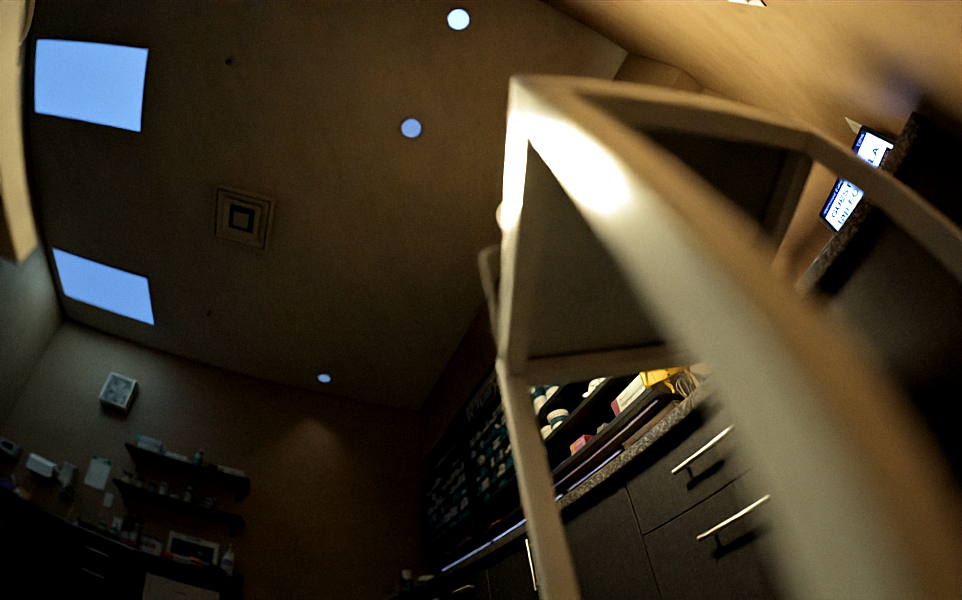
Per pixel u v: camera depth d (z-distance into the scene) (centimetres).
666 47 130.7
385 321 317.0
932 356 31.5
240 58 172.6
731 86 121.5
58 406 205.8
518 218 37.2
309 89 194.0
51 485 162.0
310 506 280.0
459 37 187.8
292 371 343.9
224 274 265.4
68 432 199.4
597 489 91.5
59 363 228.9
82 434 207.4
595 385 162.9
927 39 18.5
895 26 22.3
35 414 185.4
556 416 174.8
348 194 241.9
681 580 60.9
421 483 342.8
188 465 232.8
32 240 21.7
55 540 113.3
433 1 172.5
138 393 264.7
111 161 187.6
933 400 29.8
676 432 76.6
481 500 233.7
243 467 275.3
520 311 45.1
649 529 73.8
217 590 192.5
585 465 154.0
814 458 6.1
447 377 351.7
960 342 27.2
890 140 44.0
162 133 187.7
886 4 20.5
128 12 130.5
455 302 312.9
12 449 148.5
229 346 314.0
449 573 148.0
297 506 274.6
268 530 247.8
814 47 46.2
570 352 56.0
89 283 242.5
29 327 198.3
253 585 209.6
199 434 274.0
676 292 11.9
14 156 16.1
